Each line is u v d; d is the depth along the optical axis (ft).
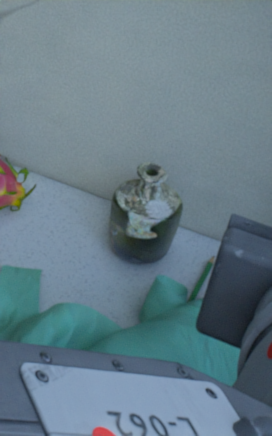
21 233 3.757
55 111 3.953
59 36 3.780
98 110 3.831
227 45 3.399
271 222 3.616
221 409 0.880
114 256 3.650
